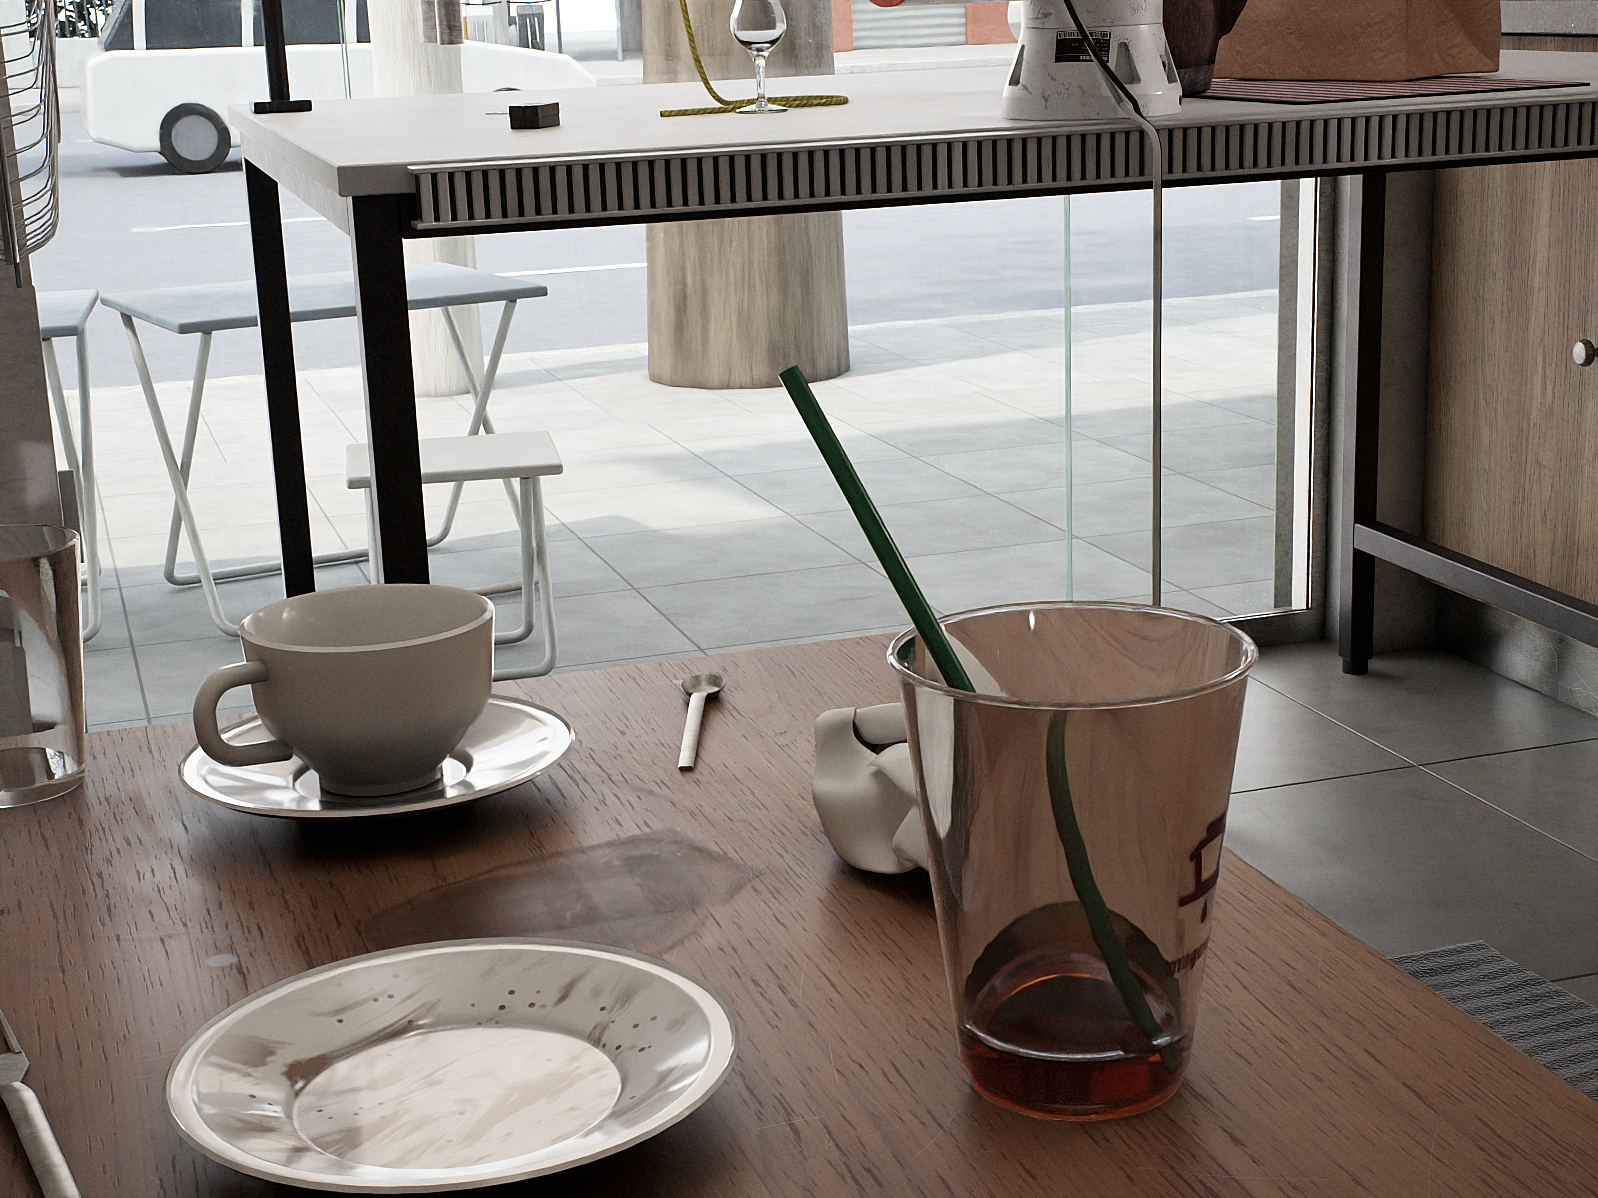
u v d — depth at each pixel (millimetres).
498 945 698
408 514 1825
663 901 773
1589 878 2558
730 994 702
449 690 848
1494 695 3191
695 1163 604
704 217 1839
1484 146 1980
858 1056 659
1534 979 2288
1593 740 2997
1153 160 1857
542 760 866
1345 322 3332
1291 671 3330
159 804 886
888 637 1070
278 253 2738
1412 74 2234
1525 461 3118
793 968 719
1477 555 3247
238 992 717
